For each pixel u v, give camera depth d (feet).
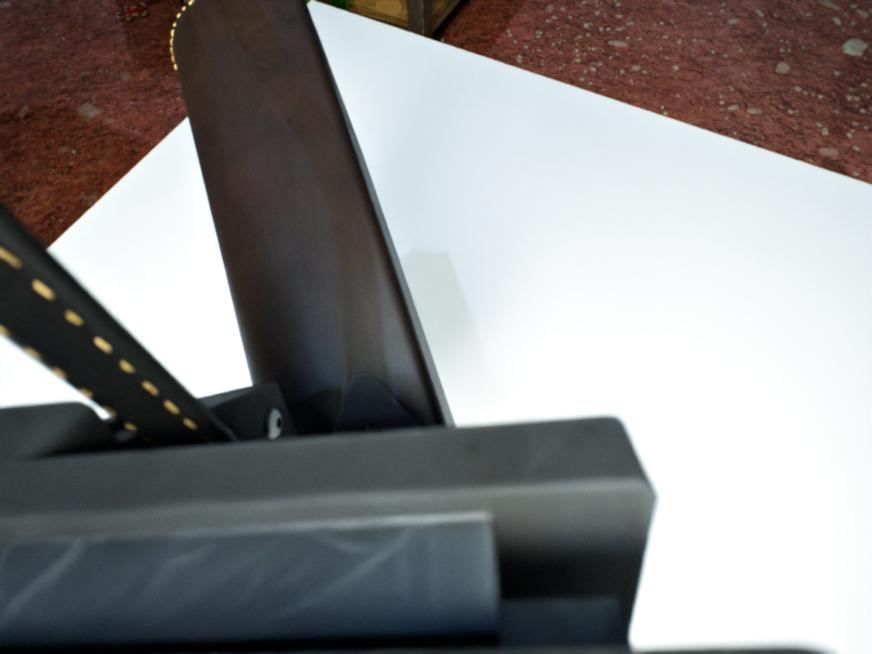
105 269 1.634
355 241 0.450
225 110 0.501
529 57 5.619
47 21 6.191
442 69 2.028
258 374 0.459
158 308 1.562
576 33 5.786
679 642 1.130
